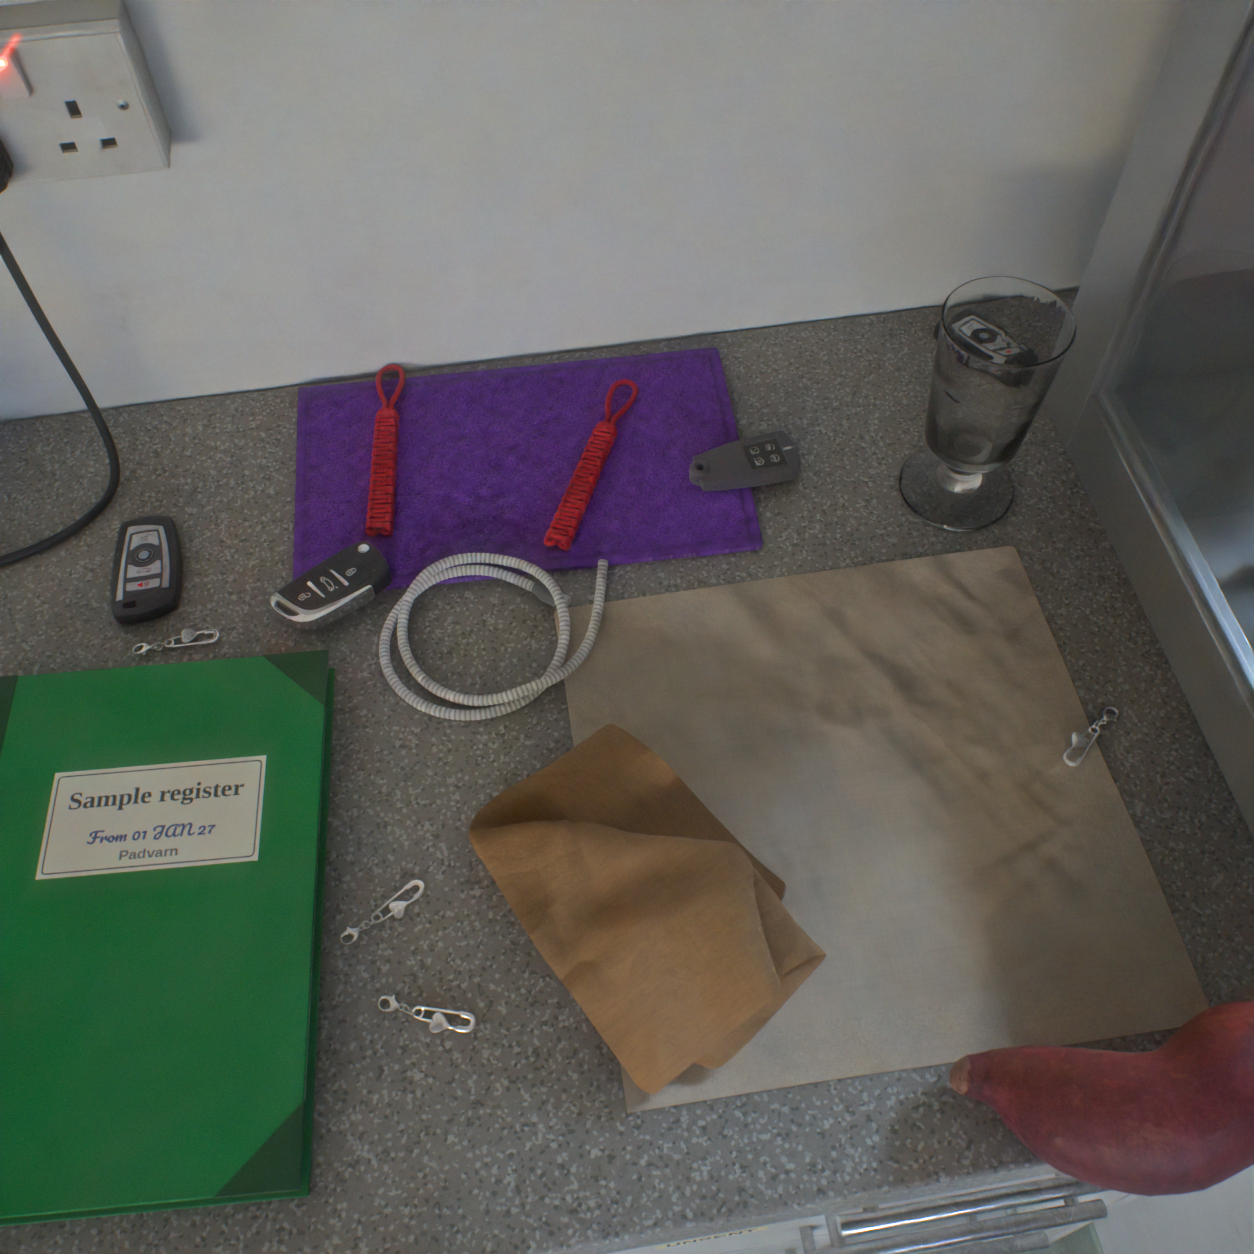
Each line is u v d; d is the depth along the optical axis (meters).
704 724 0.741
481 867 0.692
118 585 0.789
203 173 0.755
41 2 0.656
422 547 0.813
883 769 0.723
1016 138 0.831
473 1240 0.587
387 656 0.764
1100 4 0.760
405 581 0.798
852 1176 0.601
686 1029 0.619
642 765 0.694
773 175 0.824
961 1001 0.647
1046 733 0.735
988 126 0.820
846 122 0.799
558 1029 0.642
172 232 0.785
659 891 0.647
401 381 0.892
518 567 0.795
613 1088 0.625
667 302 0.900
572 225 0.831
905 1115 0.617
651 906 0.639
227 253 0.805
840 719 0.742
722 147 0.800
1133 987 0.650
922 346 0.919
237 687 0.734
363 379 0.906
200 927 0.652
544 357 0.917
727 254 0.872
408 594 0.781
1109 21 0.770
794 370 0.906
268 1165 0.586
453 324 0.884
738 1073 0.627
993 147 0.834
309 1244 0.587
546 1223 0.591
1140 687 0.753
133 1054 0.615
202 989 0.633
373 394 0.892
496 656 0.771
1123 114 0.829
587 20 0.715
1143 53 0.793
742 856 0.656
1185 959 0.658
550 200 0.812
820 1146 0.609
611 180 0.807
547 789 0.692
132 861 0.673
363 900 0.682
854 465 0.855
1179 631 0.694
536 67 0.733
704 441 0.863
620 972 0.623
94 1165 0.587
